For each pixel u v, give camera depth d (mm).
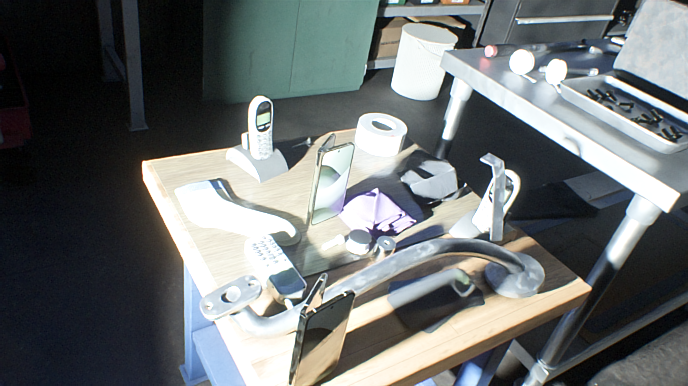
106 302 1480
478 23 3422
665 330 1770
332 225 927
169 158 1013
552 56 1337
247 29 2339
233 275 792
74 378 1284
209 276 785
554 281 909
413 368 713
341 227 927
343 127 2542
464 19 3514
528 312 837
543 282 852
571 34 3602
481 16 3233
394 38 3025
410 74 2876
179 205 902
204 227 867
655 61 1176
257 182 994
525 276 850
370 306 790
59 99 2312
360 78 2852
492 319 811
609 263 1021
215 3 2196
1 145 1790
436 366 741
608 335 1322
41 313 1417
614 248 1005
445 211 1020
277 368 677
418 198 1031
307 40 2535
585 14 3553
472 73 1178
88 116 2240
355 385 676
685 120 1043
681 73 1137
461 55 1229
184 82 2594
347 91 2882
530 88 1130
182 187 930
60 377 1281
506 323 809
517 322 816
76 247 1628
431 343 753
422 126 2691
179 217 880
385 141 1126
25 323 1385
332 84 2774
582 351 1264
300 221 921
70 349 1345
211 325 1235
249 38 2370
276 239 857
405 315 782
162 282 1572
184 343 1414
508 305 842
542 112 1045
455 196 1046
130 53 2024
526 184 2393
